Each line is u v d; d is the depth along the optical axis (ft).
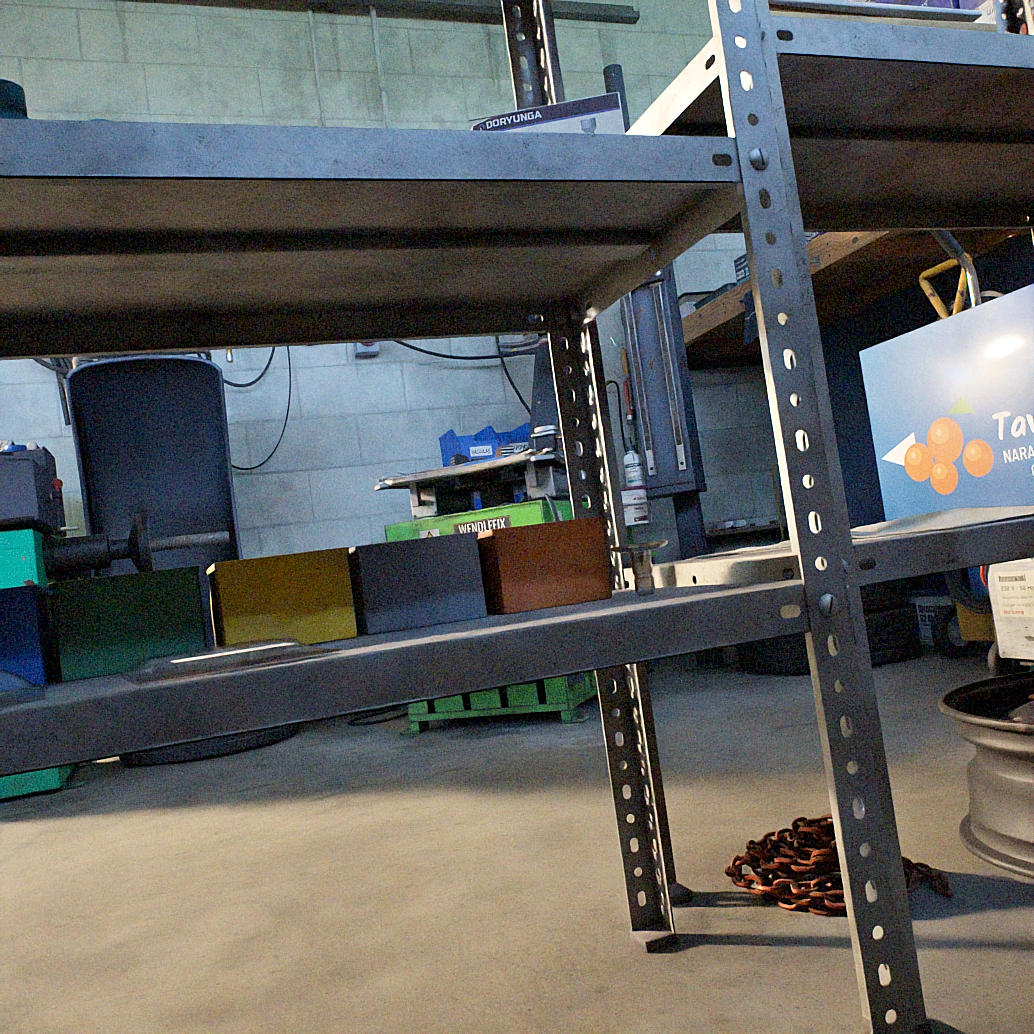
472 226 2.630
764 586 2.326
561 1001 3.006
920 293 11.074
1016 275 9.822
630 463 10.237
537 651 2.004
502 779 6.321
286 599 2.518
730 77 2.293
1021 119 3.652
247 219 2.371
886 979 2.271
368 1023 3.036
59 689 2.097
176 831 6.104
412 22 12.987
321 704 1.851
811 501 2.252
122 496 11.008
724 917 3.498
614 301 3.207
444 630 2.347
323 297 3.080
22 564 8.217
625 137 2.191
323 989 3.346
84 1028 3.293
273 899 4.435
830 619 2.237
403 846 5.032
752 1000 2.843
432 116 12.950
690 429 10.166
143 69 11.783
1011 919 3.153
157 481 11.152
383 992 3.253
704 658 10.544
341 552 2.581
